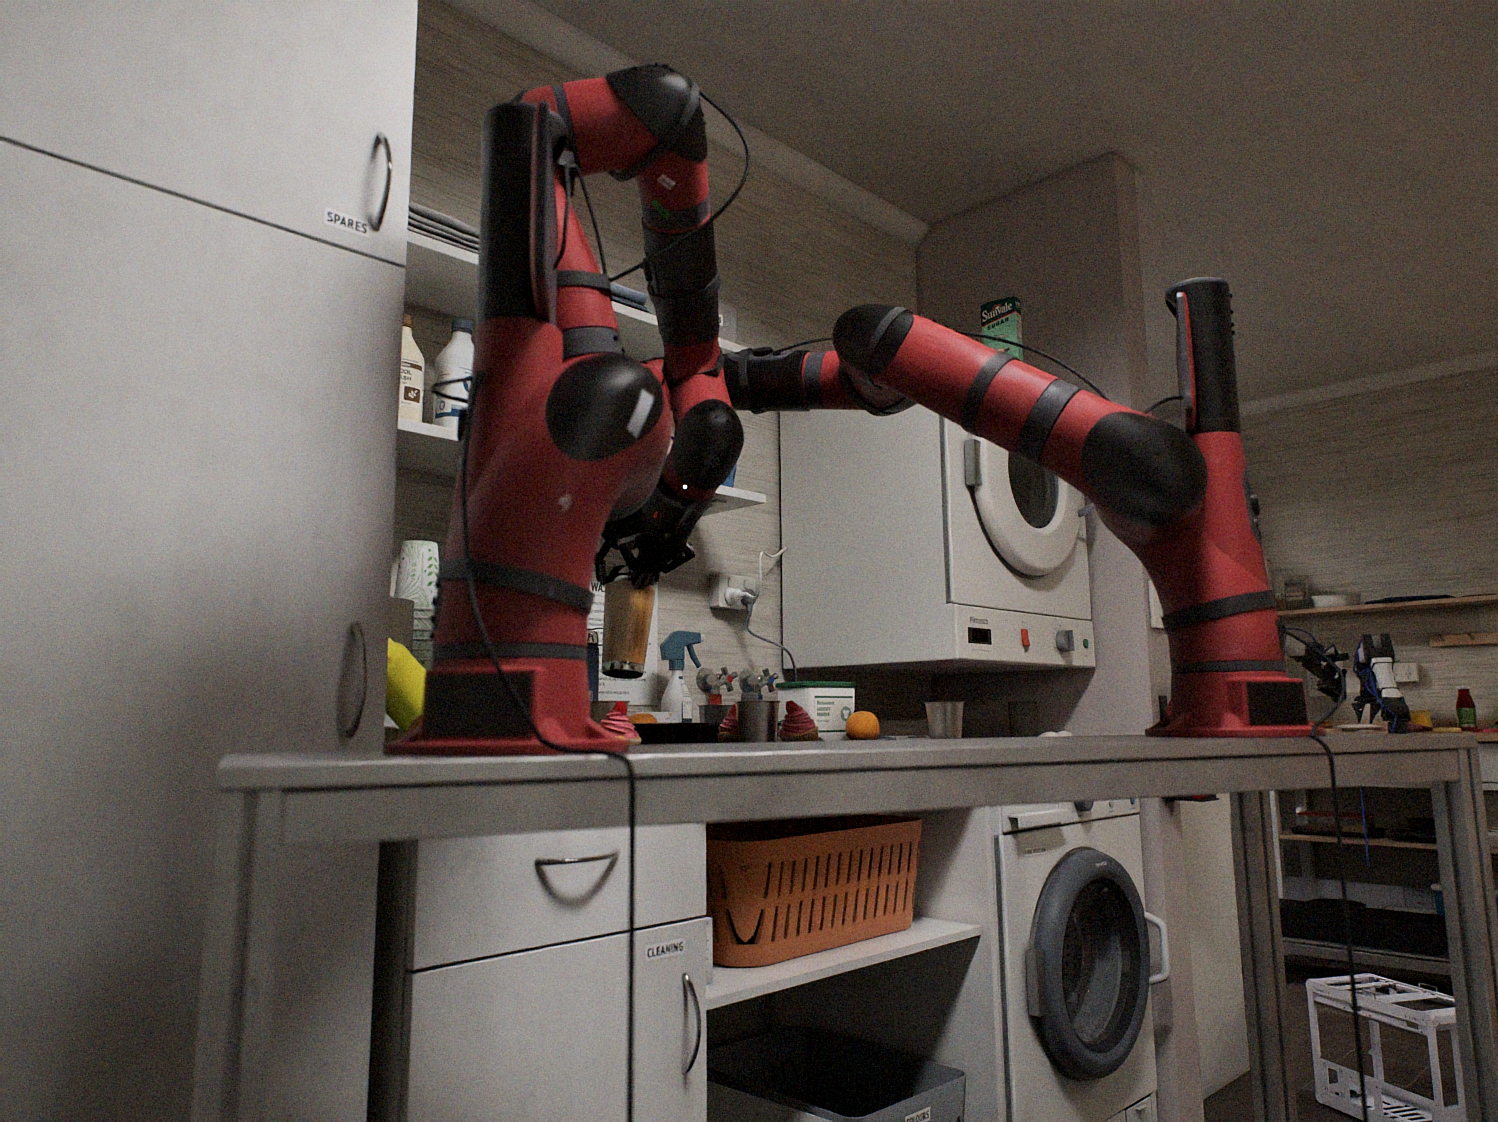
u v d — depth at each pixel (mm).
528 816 758
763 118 2521
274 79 1175
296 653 1117
